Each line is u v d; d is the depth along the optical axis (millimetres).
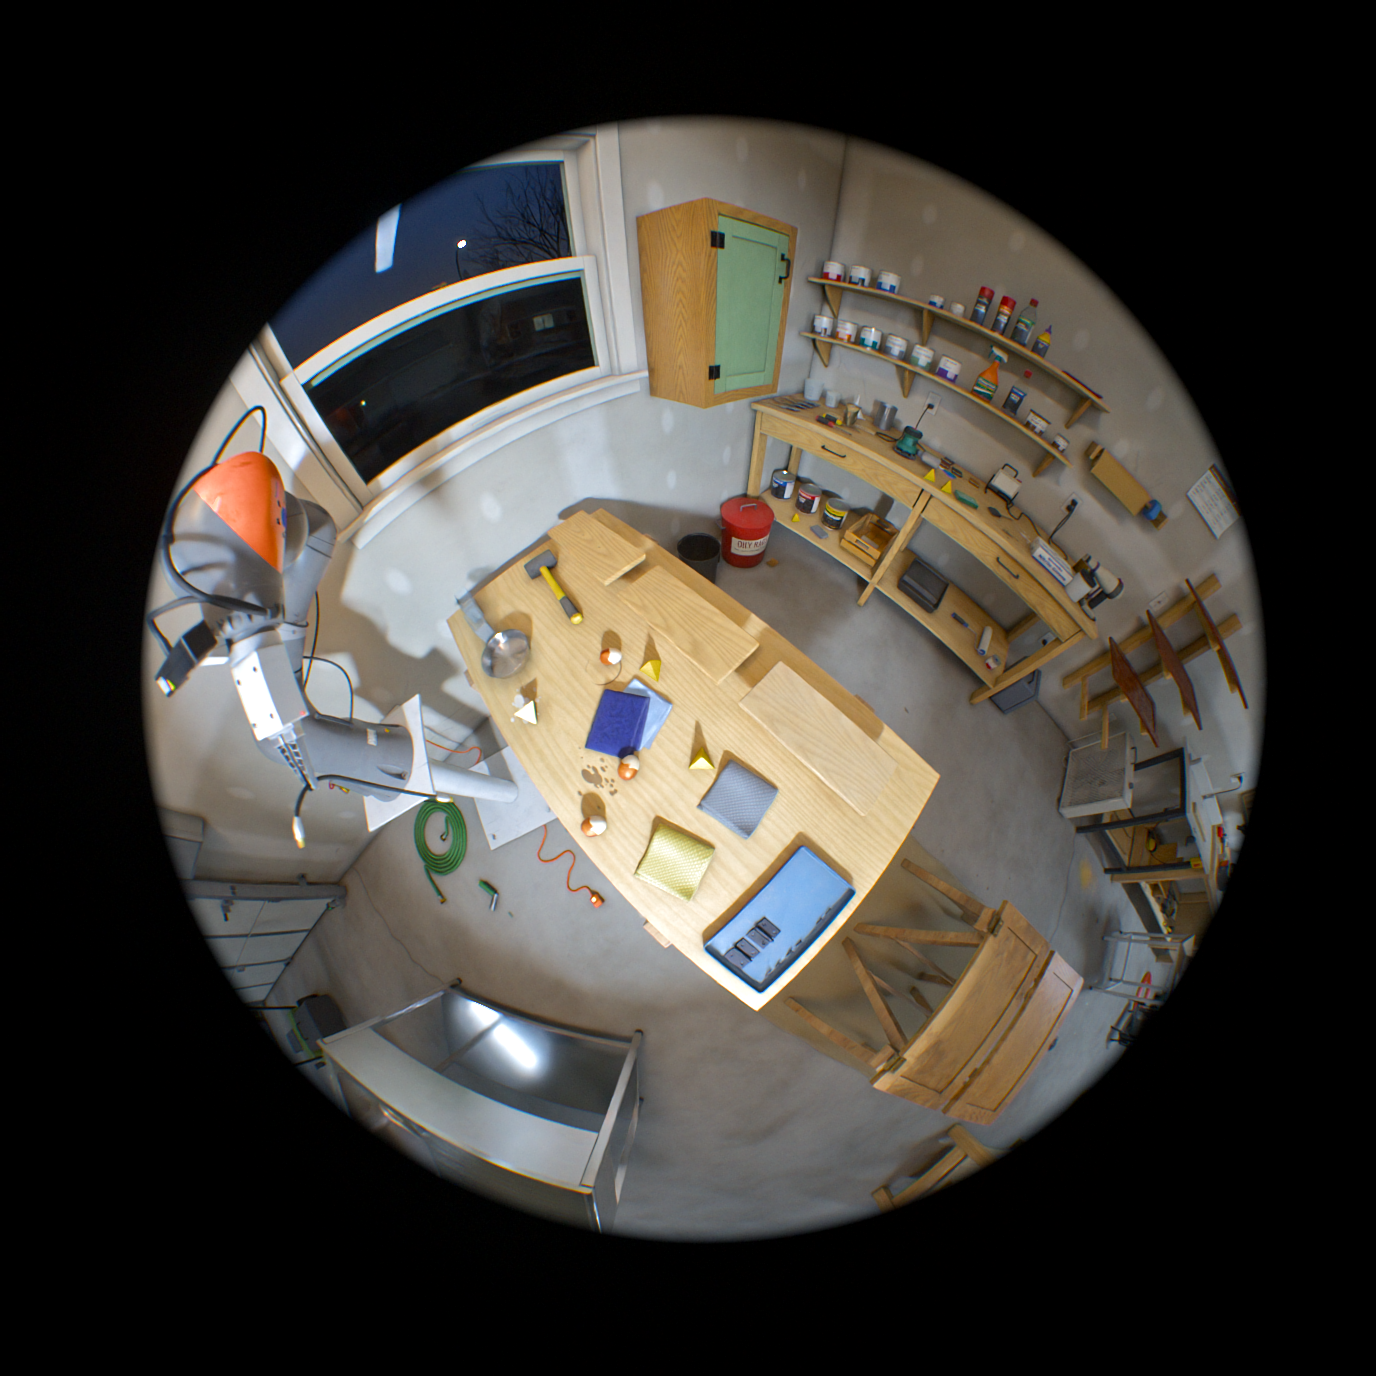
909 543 1712
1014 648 1485
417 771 624
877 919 1042
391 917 907
